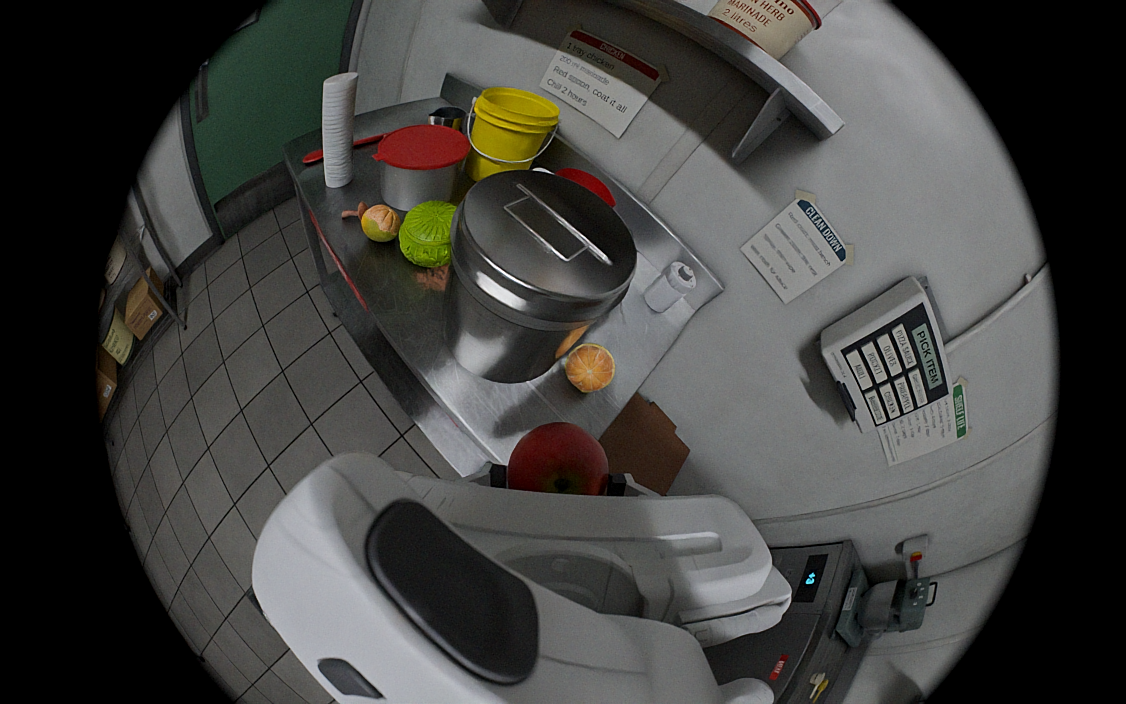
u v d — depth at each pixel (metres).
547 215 0.296
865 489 0.638
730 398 0.834
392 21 0.497
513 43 0.487
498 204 0.274
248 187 0.787
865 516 0.674
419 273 0.454
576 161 0.647
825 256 0.454
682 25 0.226
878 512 0.625
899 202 0.277
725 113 0.405
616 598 0.095
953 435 0.341
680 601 0.087
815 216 0.423
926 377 0.319
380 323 0.402
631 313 0.618
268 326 0.947
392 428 1.110
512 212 0.277
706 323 0.748
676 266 0.587
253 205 0.913
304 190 0.393
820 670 0.455
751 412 0.811
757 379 0.739
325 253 1.201
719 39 0.194
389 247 0.445
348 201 0.435
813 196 0.402
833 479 0.716
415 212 0.404
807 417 0.688
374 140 0.510
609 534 0.121
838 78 0.208
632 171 0.613
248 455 0.729
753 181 0.469
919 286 0.285
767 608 0.080
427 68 0.651
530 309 0.273
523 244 0.266
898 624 0.376
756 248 0.549
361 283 0.402
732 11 0.162
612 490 0.190
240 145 0.530
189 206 0.420
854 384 0.456
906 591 0.397
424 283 0.451
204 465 0.556
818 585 0.725
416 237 0.400
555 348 0.361
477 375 0.422
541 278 0.259
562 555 0.090
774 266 0.545
